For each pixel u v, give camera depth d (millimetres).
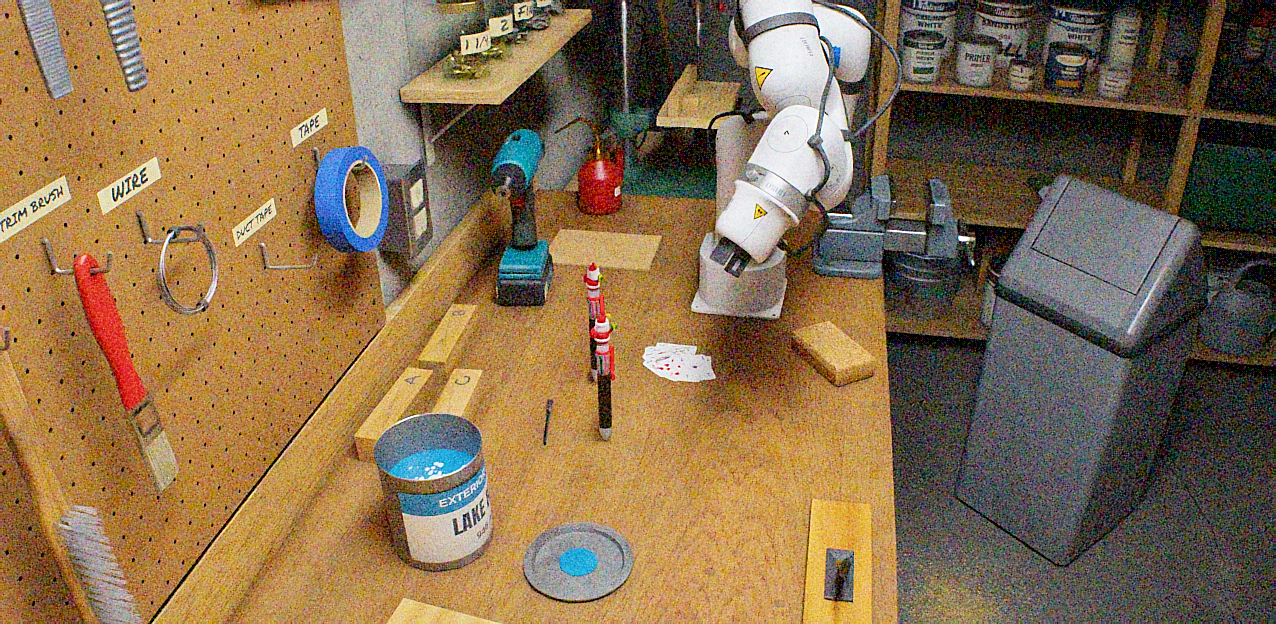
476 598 907
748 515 1003
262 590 915
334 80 988
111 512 695
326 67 967
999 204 2699
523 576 932
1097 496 2013
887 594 896
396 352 1230
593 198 1669
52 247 612
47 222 605
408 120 1246
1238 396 2666
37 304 603
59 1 588
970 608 2015
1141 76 2586
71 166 622
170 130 729
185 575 810
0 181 559
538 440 1125
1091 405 1892
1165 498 2290
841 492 1029
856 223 1448
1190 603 1976
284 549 967
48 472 573
